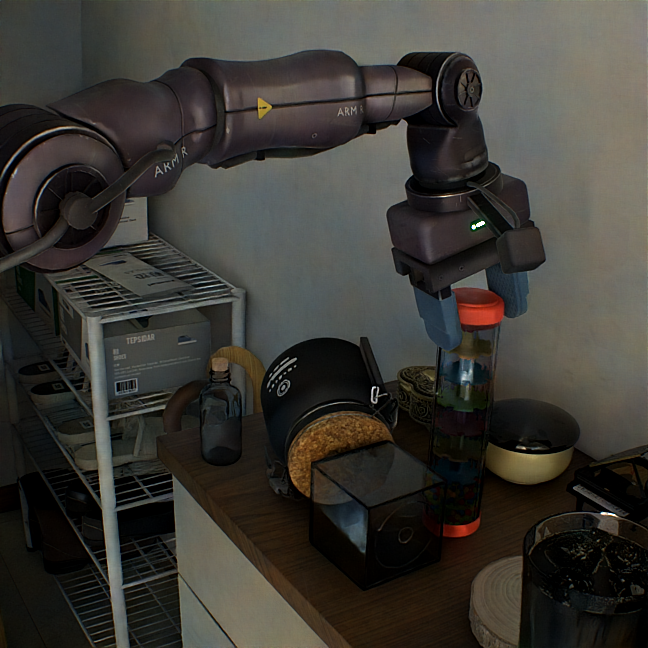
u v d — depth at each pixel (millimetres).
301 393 792
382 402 812
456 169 627
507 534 778
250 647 830
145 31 1742
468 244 652
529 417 848
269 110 498
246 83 482
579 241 896
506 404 875
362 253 1228
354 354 836
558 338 944
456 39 995
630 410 876
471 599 664
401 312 1175
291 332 1434
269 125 500
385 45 1105
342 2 1166
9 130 404
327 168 1265
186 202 1699
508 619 643
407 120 637
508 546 761
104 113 425
